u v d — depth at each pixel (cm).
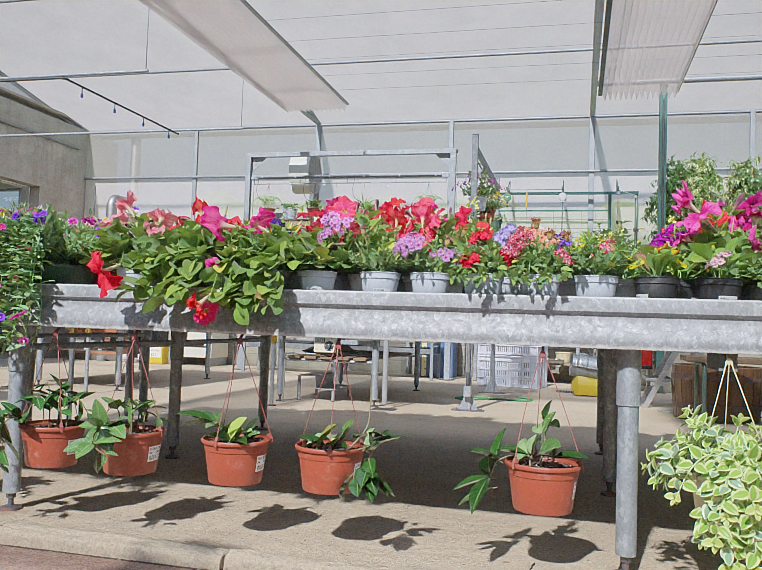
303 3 713.7
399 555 192.7
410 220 229.8
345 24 742.3
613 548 206.0
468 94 853.9
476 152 536.8
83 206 1032.1
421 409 527.4
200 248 198.2
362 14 723.4
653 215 786.4
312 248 201.3
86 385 554.2
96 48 822.7
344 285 222.1
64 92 931.8
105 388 599.1
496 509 245.1
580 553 200.6
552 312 184.2
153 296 201.4
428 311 192.1
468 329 187.3
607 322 181.4
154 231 211.8
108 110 971.0
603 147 872.4
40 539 188.2
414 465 316.8
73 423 225.7
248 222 237.3
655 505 259.0
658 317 178.7
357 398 588.6
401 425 440.5
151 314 209.4
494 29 729.4
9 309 220.7
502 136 901.3
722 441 168.6
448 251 195.4
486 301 187.4
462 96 859.5
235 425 199.6
